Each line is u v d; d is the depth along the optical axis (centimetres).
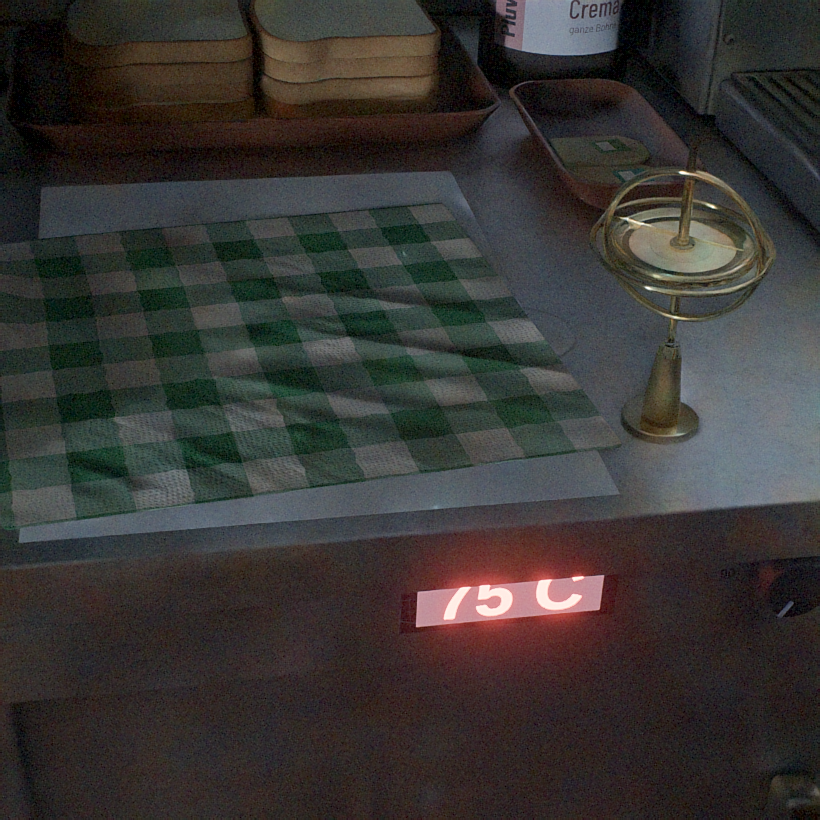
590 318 72.8
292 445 61.9
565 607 66.8
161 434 62.3
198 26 91.6
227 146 88.9
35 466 59.9
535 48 97.7
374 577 58.1
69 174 85.7
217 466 60.4
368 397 65.4
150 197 83.1
